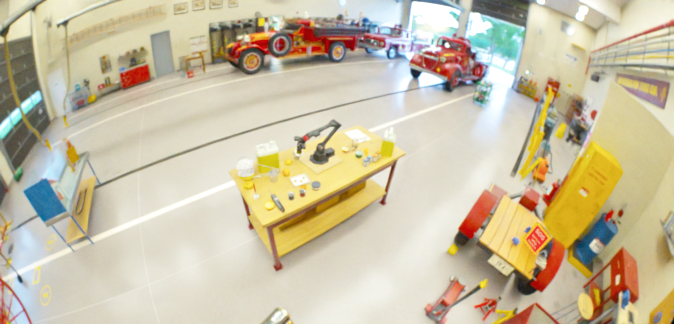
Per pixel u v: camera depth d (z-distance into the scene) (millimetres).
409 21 16321
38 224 1587
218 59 10040
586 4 3188
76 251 1656
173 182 3104
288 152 2468
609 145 1567
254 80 7428
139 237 2191
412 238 2623
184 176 3246
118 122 4721
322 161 2339
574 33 6777
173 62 8599
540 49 9254
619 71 2678
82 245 1772
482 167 3974
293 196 1886
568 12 6175
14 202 1499
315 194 1974
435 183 3513
